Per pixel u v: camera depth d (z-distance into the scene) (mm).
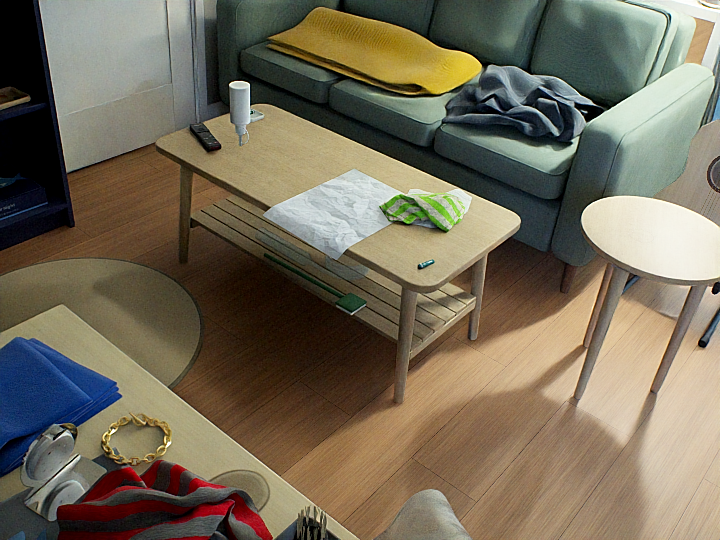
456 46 2863
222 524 667
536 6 2648
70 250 2364
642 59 2449
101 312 2117
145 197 2670
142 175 2800
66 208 2428
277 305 2219
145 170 2834
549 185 2180
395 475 1731
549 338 2195
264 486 711
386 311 1972
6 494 679
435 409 1918
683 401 2017
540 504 1695
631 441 1879
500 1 2698
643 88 2340
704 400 2027
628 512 1696
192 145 2118
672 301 2403
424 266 1701
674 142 2441
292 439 1796
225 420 1828
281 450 1765
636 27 2429
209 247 2442
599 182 2080
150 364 1960
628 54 2465
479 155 2294
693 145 2239
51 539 644
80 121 2692
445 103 2492
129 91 2811
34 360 798
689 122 2470
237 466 728
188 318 2127
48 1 2409
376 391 1955
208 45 3005
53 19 2449
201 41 2950
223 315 2160
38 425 725
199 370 1965
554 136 2272
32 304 2121
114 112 2791
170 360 1979
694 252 1742
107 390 781
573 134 2239
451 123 2397
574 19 2538
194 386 1915
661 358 2161
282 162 2076
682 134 2470
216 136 2178
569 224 2195
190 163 2029
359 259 1732
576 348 2167
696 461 1840
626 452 1847
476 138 2312
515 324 2237
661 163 2437
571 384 2038
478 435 1855
